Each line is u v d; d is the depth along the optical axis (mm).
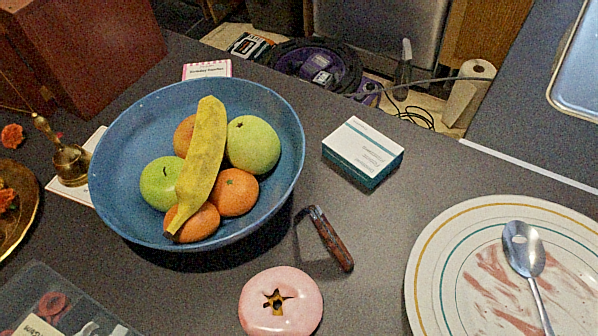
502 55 1563
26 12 501
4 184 564
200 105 509
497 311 423
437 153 557
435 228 474
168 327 448
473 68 1584
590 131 560
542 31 686
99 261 499
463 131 1735
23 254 512
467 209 485
